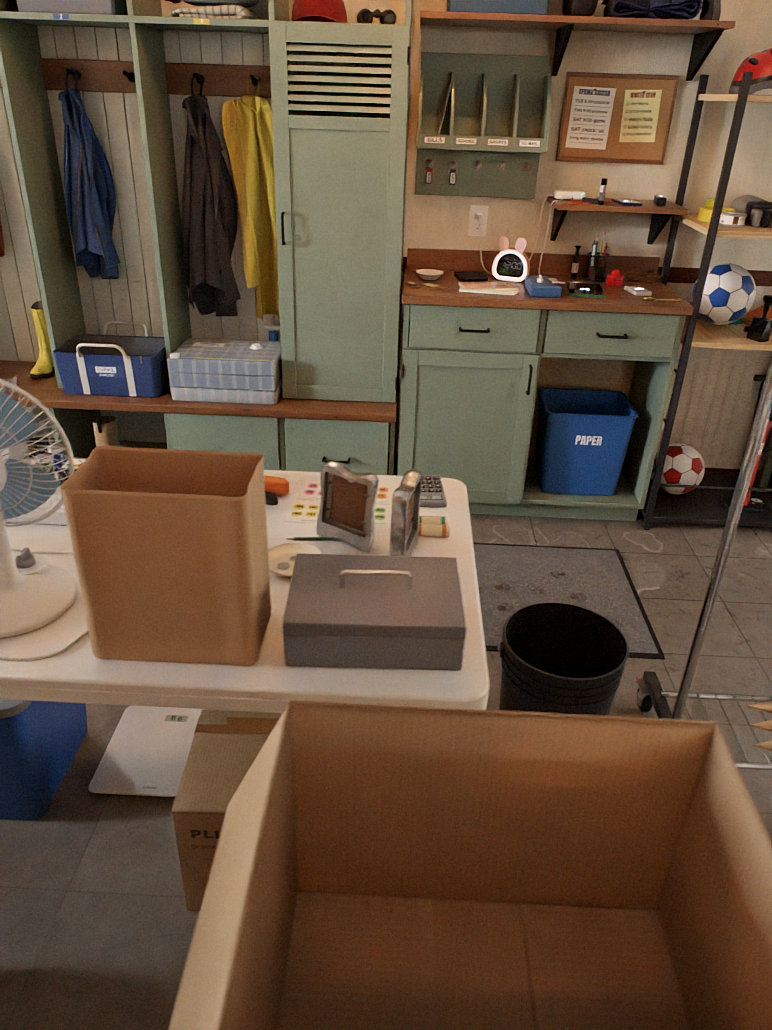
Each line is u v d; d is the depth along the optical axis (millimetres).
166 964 1525
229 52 2733
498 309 2711
